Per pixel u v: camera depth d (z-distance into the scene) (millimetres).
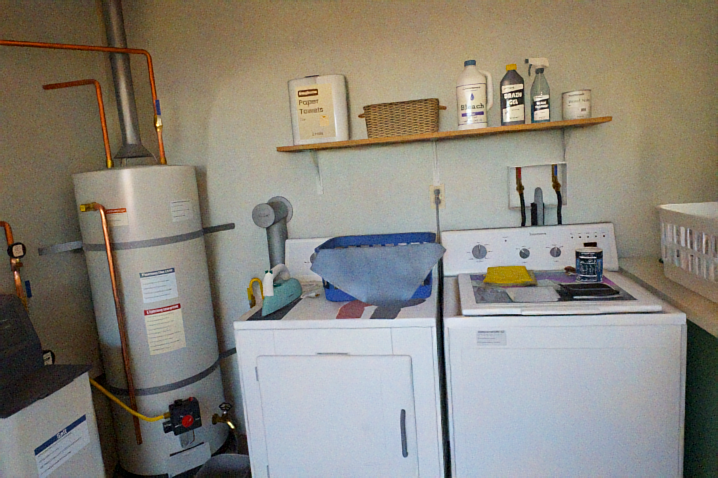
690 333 1434
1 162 1813
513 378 1457
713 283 1407
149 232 1959
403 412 1493
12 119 1869
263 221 2154
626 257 2090
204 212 2429
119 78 2046
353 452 1563
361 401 1529
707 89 1930
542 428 1465
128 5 2326
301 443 1594
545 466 1483
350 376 1522
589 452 1450
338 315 1570
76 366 1581
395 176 2220
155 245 1972
